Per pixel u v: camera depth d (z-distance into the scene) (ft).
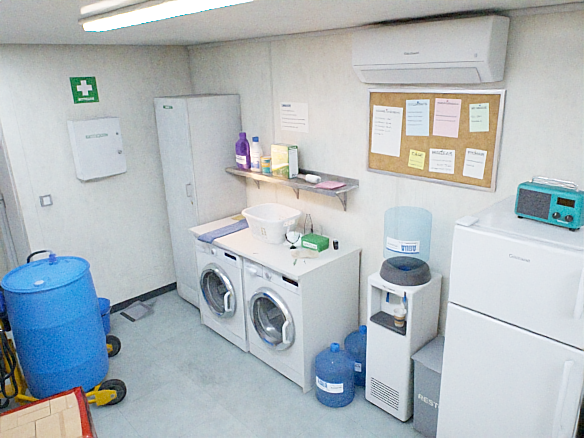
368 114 9.199
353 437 8.729
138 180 13.248
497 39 6.755
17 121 10.814
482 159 7.722
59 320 8.973
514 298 5.805
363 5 5.817
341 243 10.532
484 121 7.543
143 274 14.005
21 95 10.759
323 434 8.824
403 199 9.159
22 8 5.099
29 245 11.626
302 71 10.331
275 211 11.493
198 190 11.905
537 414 5.959
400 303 8.773
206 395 9.990
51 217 11.796
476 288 6.165
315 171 10.782
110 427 9.177
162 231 14.151
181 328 12.628
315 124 10.435
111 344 11.373
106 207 12.754
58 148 11.566
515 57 7.005
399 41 7.655
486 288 6.057
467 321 6.392
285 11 6.165
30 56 10.720
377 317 8.902
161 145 12.528
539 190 5.965
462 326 6.471
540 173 7.146
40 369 9.157
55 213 11.844
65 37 9.189
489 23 6.548
